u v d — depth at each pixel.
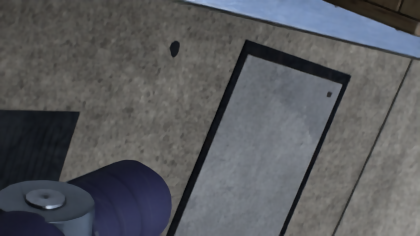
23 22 1.621
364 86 2.847
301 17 0.509
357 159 3.027
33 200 0.182
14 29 1.610
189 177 2.255
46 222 0.175
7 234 0.167
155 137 2.077
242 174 2.452
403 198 3.529
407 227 3.703
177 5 1.951
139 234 0.198
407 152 3.368
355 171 3.053
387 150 3.204
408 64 3.054
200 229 2.391
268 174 2.568
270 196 2.630
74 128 1.841
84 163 1.912
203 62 2.110
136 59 1.913
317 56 2.530
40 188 0.188
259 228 2.655
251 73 2.287
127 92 1.933
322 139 2.751
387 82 2.975
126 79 1.913
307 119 2.624
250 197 2.538
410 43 0.642
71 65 1.764
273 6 0.482
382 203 3.370
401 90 3.093
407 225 3.693
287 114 2.518
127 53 1.883
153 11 1.895
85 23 1.749
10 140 1.705
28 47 1.655
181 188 2.246
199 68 2.106
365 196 3.211
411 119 3.270
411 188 3.556
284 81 2.433
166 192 0.205
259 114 2.398
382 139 3.129
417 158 3.477
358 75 2.783
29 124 1.729
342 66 2.674
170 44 1.985
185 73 2.071
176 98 2.081
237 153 2.387
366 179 3.156
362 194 3.181
